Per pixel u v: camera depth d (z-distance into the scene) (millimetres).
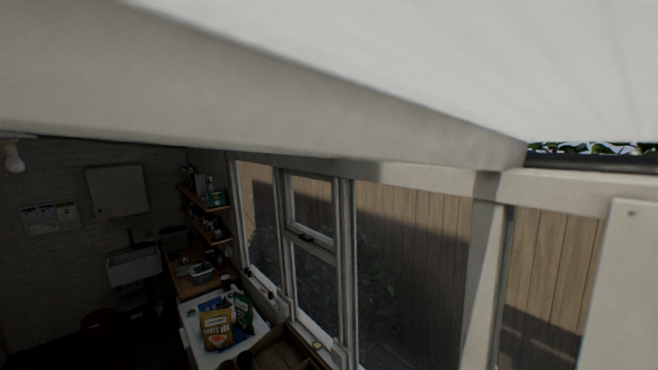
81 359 2677
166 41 177
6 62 137
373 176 919
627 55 178
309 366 1455
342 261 1168
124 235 3203
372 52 208
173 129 188
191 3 159
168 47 179
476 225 676
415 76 255
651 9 130
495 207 633
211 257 2852
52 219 2784
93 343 2883
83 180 2897
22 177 2615
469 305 729
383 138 329
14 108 141
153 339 2889
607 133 467
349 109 287
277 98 233
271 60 225
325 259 1276
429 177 748
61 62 149
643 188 439
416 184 786
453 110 387
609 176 500
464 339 759
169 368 2521
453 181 695
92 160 2918
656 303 438
